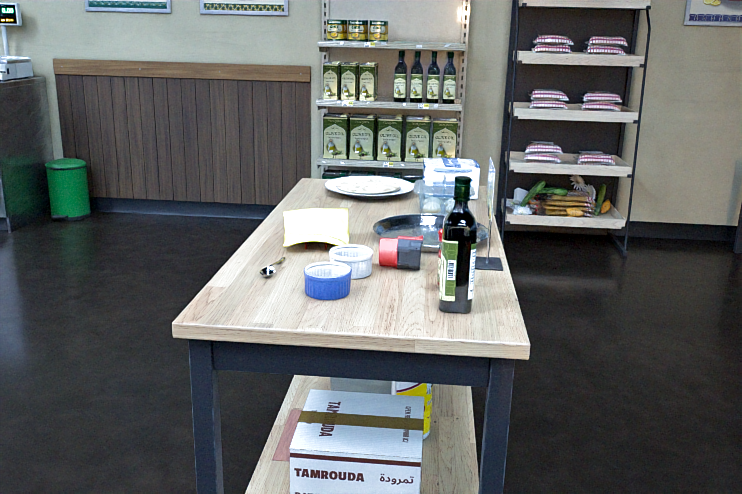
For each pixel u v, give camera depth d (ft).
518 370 9.259
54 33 15.261
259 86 15.161
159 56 15.198
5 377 8.765
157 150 15.773
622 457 7.435
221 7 14.766
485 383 4.023
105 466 7.080
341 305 4.281
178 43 15.081
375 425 5.039
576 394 8.689
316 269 4.544
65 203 15.370
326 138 14.103
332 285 4.321
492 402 4.017
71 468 7.036
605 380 9.051
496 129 14.991
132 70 15.278
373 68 13.624
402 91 13.692
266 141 15.491
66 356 9.342
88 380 8.741
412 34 14.398
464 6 14.122
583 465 7.283
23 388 8.517
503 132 14.873
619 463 7.331
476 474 5.887
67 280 12.018
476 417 8.126
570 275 12.850
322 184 7.444
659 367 9.435
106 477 6.911
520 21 14.290
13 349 9.501
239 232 14.959
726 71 14.246
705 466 7.316
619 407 8.415
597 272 13.042
